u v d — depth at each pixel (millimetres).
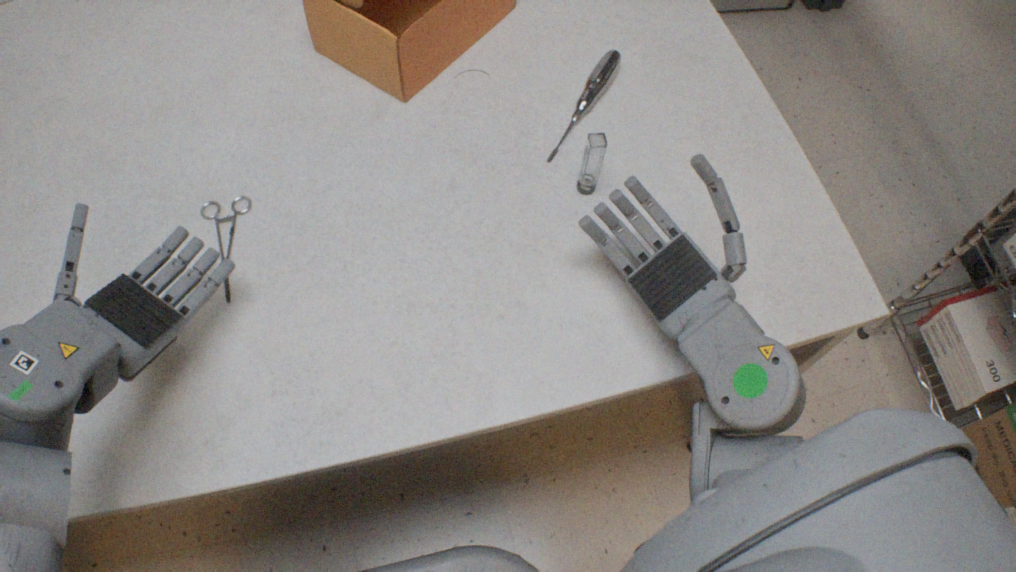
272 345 693
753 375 550
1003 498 1133
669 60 905
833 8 2049
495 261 749
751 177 820
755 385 547
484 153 815
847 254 776
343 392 674
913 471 124
